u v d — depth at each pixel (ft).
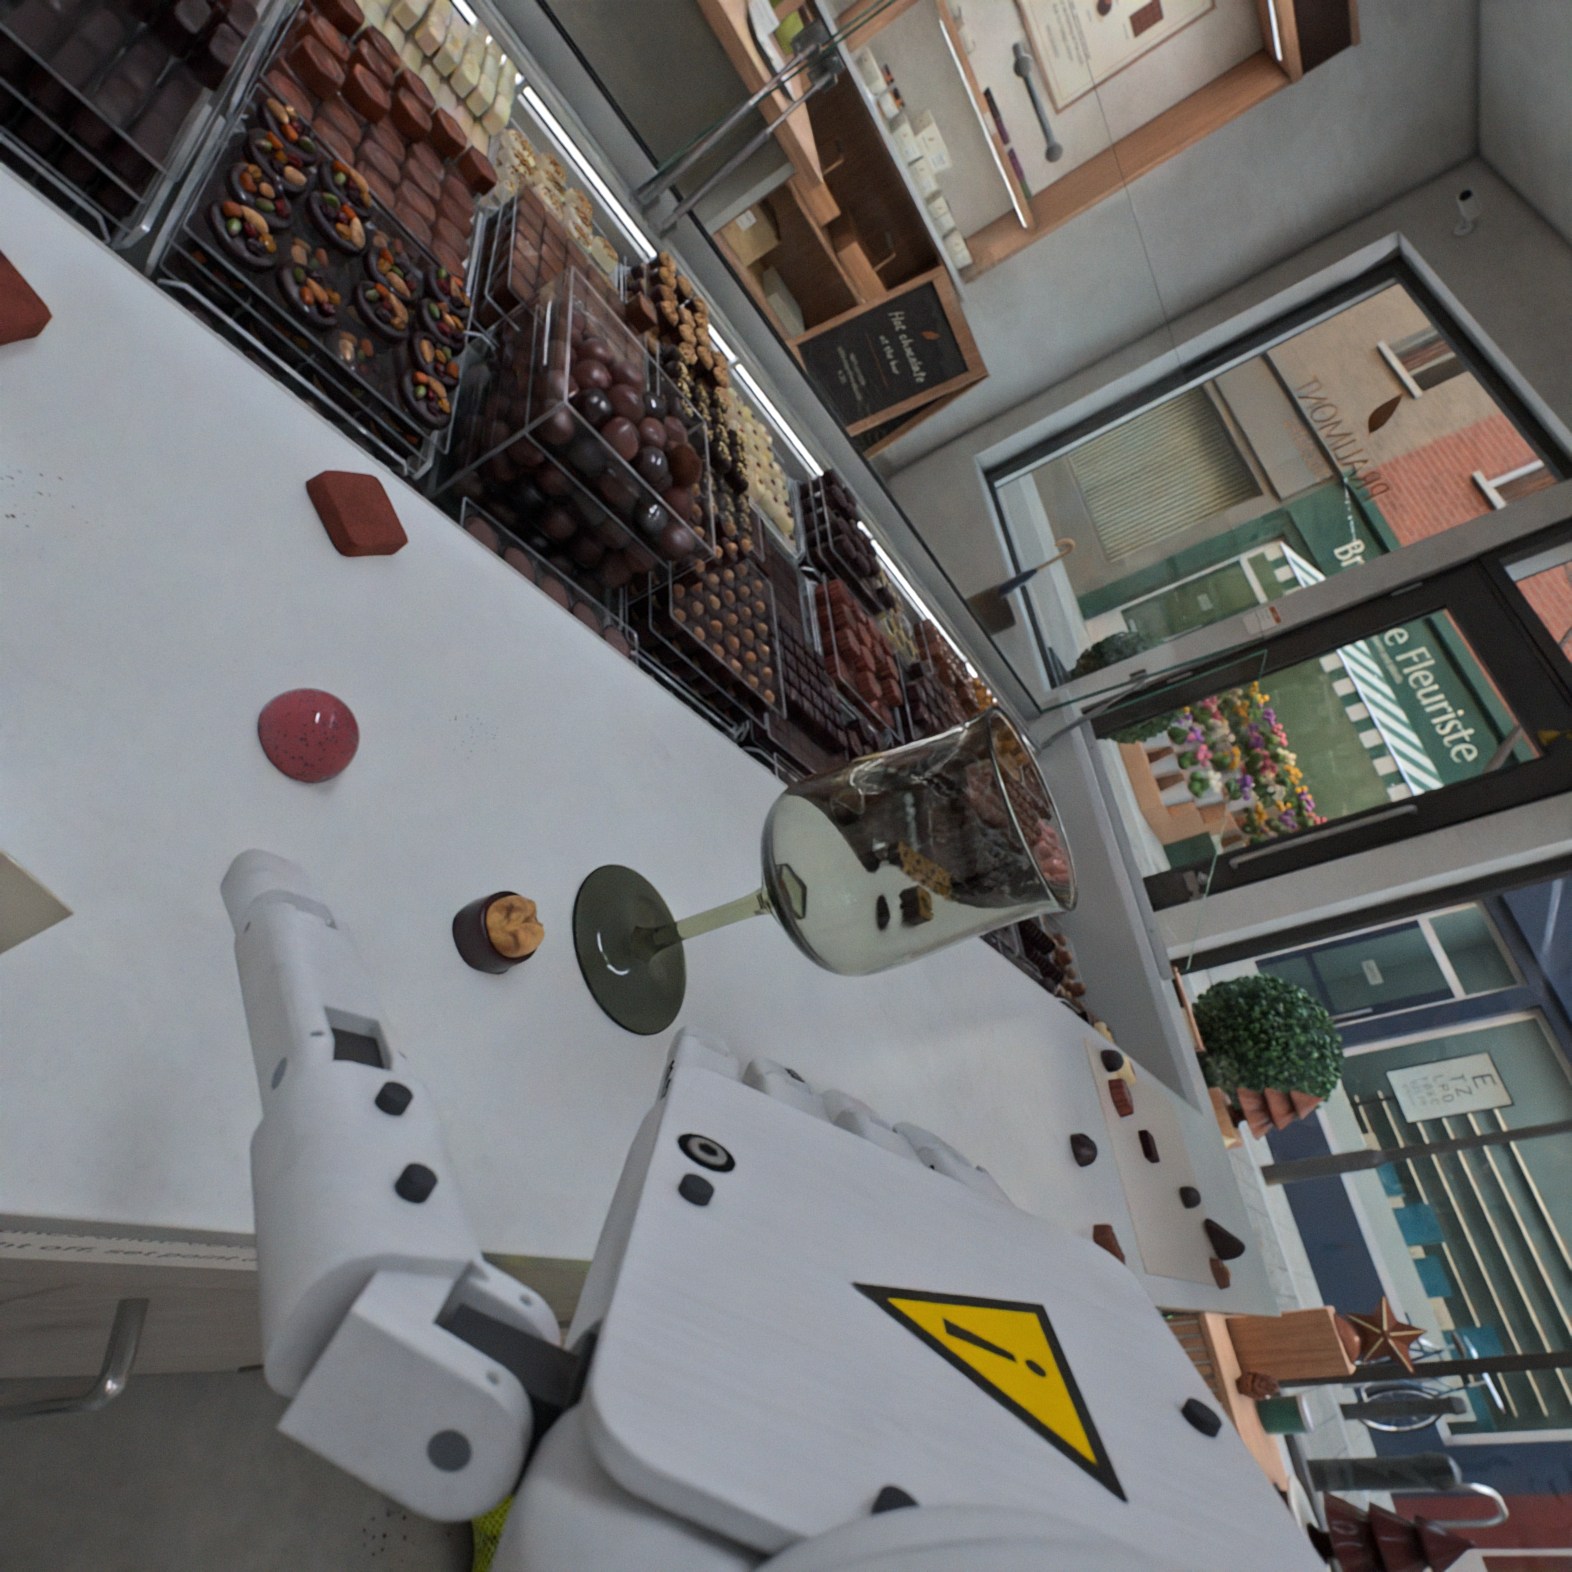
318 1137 0.332
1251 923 11.294
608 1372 0.259
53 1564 2.771
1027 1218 0.493
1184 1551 0.292
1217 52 12.652
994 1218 0.475
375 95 2.150
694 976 1.428
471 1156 0.970
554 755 1.331
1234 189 14.207
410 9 2.435
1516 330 12.565
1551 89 11.671
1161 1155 3.716
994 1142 2.243
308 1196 0.311
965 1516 0.227
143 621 0.876
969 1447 0.295
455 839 1.111
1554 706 10.595
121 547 0.884
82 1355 2.141
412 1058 0.952
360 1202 0.307
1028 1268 0.436
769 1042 1.542
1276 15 11.696
